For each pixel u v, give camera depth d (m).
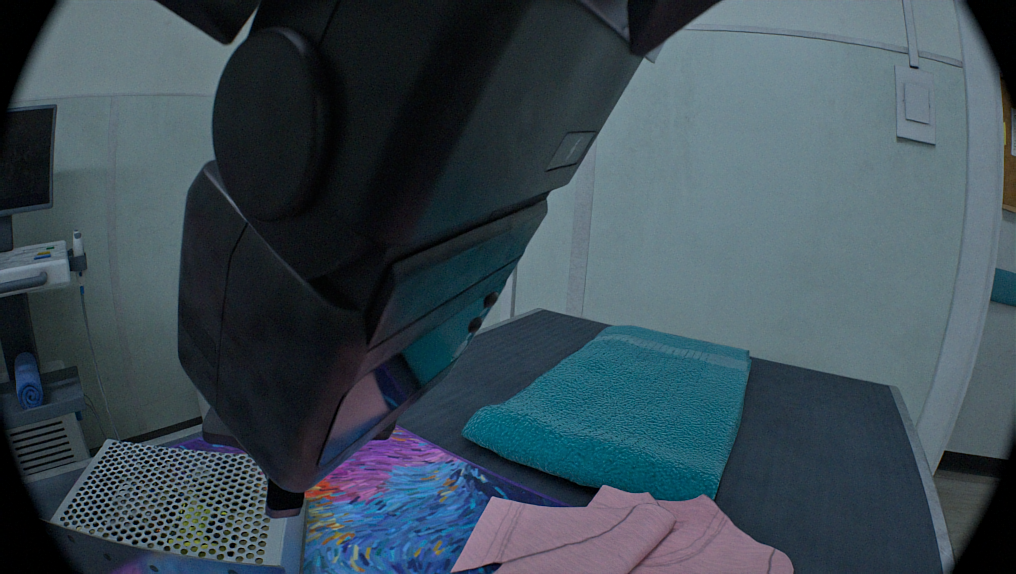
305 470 0.076
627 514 0.258
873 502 0.252
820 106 0.571
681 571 0.216
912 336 0.525
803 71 0.575
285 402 0.066
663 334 0.587
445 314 0.085
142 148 1.176
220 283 0.065
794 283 0.639
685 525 0.253
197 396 1.365
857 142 0.546
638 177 0.765
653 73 0.719
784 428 0.385
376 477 0.299
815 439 0.359
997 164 0.389
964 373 0.458
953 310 0.467
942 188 0.469
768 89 0.615
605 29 0.058
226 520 0.181
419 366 0.094
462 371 0.502
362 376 0.067
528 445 0.322
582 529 0.248
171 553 0.145
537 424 0.336
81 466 0.222
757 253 0.669
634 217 0.780
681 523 0.256
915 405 0.523
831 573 0.194
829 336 0.612
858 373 0.586
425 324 0.078
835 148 0.570
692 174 0.712
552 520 0.260
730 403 0.392
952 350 0.470
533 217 0.095
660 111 0.724
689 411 0.378
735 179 0.673
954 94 0.424
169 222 1.322
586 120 0.080
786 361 0.658
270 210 0.051
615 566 0.212
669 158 0.730
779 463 0.328
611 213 0.803
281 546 0.175
